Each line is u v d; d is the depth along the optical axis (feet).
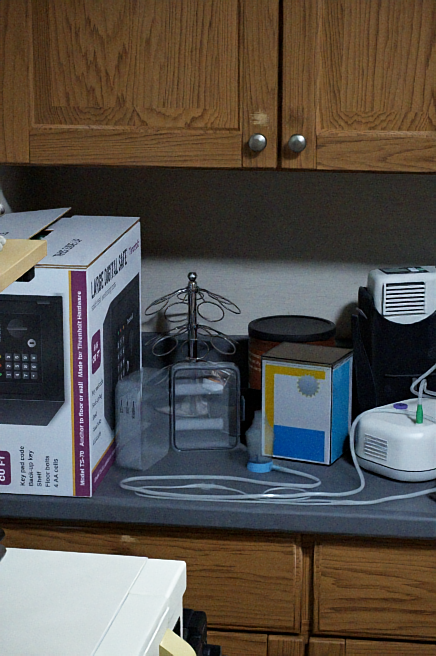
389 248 9.489
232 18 8.295
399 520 7.686
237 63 8.351
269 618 7.986
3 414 7.855
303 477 8.205
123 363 8.578
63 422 7.822
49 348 7.742
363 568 7.855
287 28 8.244
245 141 8.412
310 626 8.036
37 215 8.792
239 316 9.715
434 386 9.026
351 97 8.286
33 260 4.725
